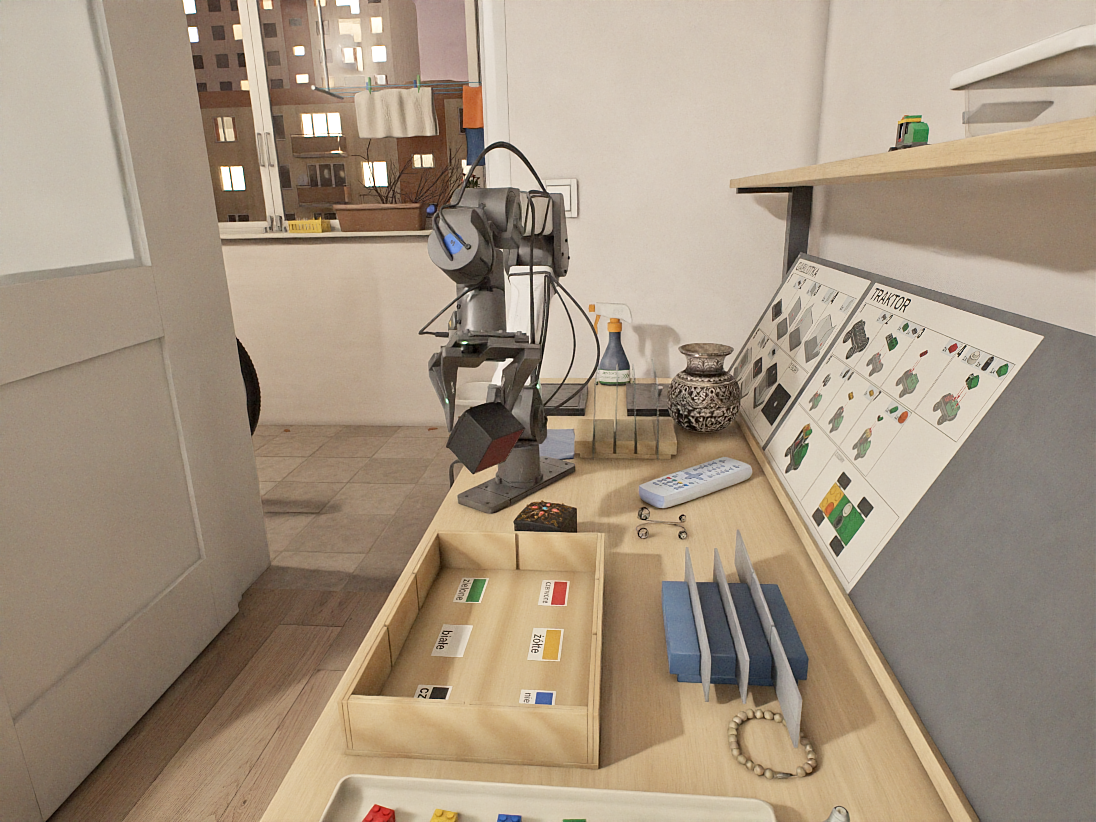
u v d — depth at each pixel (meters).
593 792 0.478
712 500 0.969
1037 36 0.726
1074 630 0.452
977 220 0.844
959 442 0.655
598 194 1.596
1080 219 0.656
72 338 1.414
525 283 1.023
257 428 3.775
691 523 0.902
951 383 0.713
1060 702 0.437
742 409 1.311
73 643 1.440
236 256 3.571
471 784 0.486
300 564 2.329
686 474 1.004
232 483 2.092
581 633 0.670
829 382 0.998
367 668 0.562
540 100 1.549
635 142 1.555
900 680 0.578
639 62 1.507
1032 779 0.430
